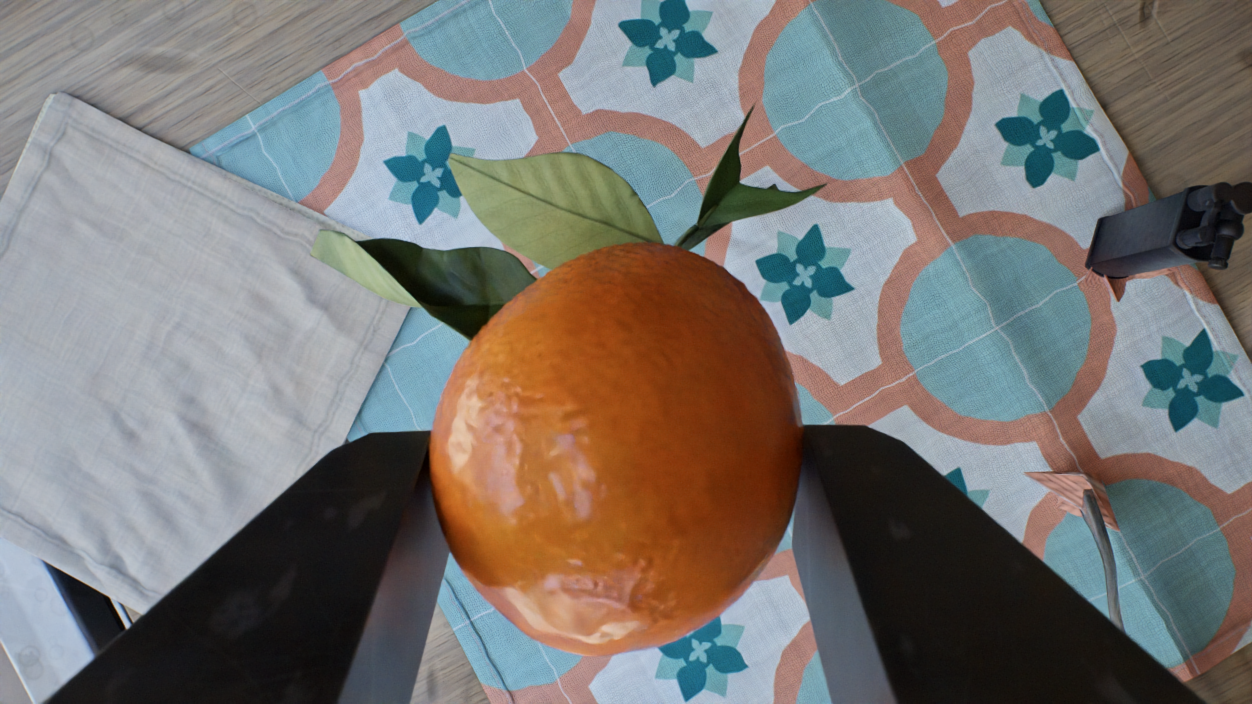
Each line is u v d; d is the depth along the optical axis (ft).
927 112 1.062
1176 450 1.045
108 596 1.177
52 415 1.107
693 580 0.383
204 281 1.099
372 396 1.091
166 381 1.100
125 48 1.118
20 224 1.114
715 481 0.377
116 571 1.100
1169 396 1.046
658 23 1.080
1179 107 1.054
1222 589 1.038
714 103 1.073
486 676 1.078
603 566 0.371
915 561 0.367
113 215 1.108
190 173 1.102
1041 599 0.348
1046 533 1.047
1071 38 1.061
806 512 0.454
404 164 1.093
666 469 0.368
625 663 1.069
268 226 1.093
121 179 1.108
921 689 0.309
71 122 1.113
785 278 1.068
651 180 1.077
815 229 1.068
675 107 1.076
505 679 1.077
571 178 0.508
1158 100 1.055
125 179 1.108
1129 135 1.056
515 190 0.515
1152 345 1.046
